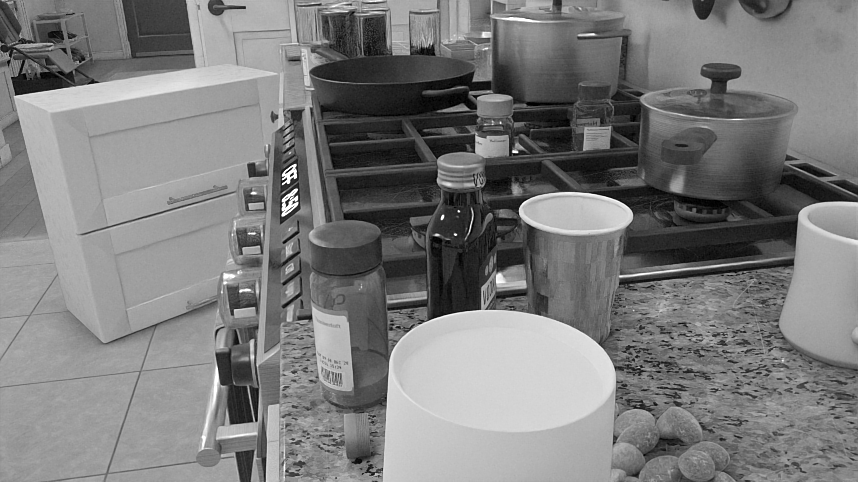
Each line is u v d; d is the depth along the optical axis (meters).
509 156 0.821
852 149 0.796
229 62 2.833
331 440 0.414
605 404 0.165
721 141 0.645
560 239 0.455
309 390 0.460
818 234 0.454
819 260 0.458
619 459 0.372
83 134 2.049
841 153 0.813
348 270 0.400
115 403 1.976
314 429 0.423
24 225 3.265
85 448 1.800
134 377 2.094
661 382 0.460
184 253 2.392
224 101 2.338
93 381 2.078
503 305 0.561
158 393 2.017
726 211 0.724
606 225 0.509
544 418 0.166
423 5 2.890
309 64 1.359
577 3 1.283
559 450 0.158
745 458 0.391
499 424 0.164
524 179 0.868
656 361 0.482
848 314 0.456
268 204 0.906
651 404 0.438
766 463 0.387
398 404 0.170
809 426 0.415
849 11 0.780
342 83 1.006
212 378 0.776
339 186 0.773
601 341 0.499
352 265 0.400
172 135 2.249
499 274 0.626
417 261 0.571
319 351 0.430
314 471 0.390
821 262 0.457
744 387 0.452
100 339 2.292
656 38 1.209
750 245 0.672
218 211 2.434
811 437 0.406
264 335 0.600
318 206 0.768
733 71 0.670
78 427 1.879
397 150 0.999
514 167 0.804
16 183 3.856
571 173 0.886
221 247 2.488
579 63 1.044
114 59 8.019
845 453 0.392
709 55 1.058
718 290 0.576
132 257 2.264
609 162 0.824
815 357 0.477
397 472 0.175
